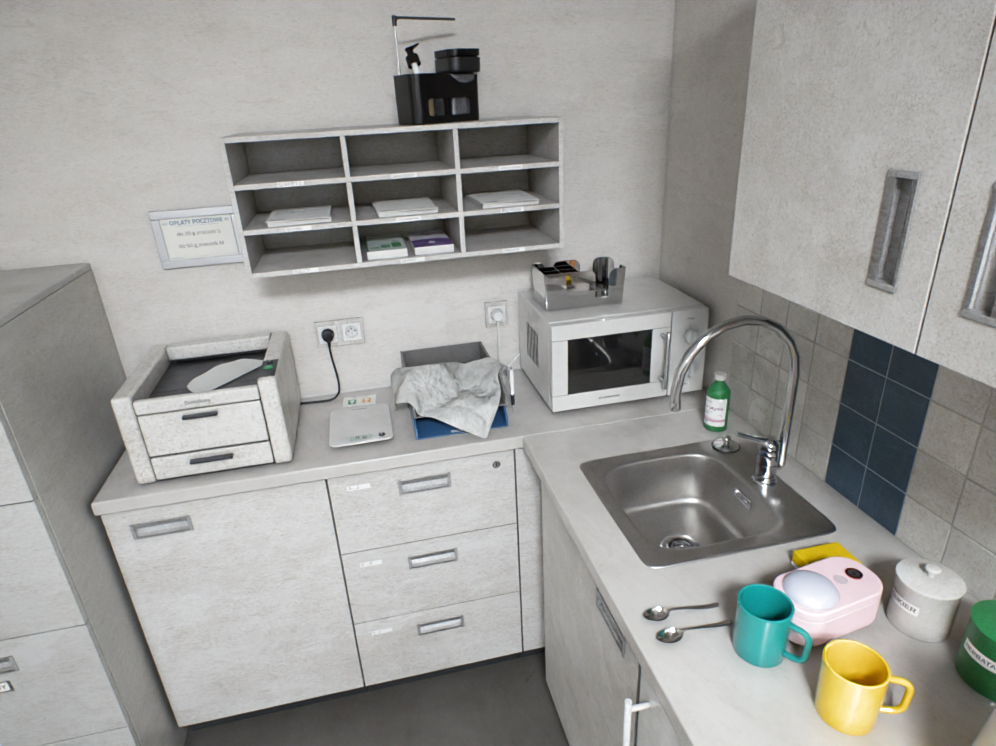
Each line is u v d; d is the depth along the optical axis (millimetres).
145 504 1508
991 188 627
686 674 962
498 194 1705
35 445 1302
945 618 971
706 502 1557
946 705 893
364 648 1856
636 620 1066
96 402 1608
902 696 909
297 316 1862
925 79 681
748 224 1024
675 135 1850
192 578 1637
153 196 1657
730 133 1585
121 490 1523
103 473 1592
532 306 1820
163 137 1610
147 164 1625
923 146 694
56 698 1464
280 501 1607
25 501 1268
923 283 718
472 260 1913
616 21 1741
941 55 660
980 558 1051
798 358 1294
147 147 1610
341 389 1982
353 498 1650
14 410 1244
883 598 1083
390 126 1507
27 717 1467
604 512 1345
